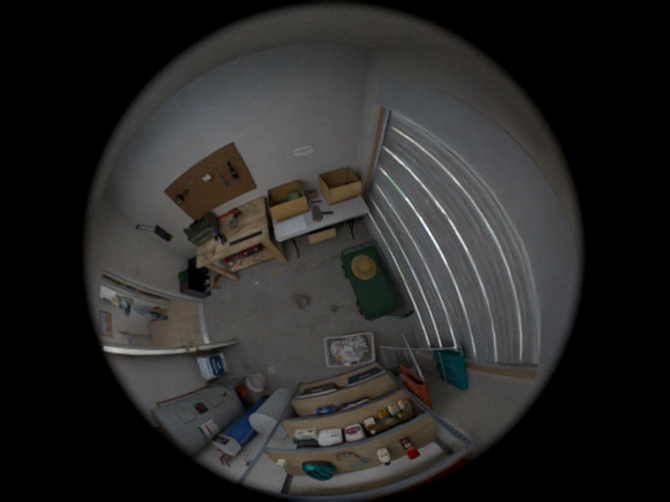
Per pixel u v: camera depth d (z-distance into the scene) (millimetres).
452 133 407
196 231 1330
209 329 1670
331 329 1788
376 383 1071
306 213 1599
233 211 1471
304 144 1179
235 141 839
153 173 465
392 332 1744
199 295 1724
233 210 1458
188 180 836
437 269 1133
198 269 1791
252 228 1386
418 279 1457
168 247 1304
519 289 329
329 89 690
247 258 1919
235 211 1427
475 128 263
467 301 811
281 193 1557
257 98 575
